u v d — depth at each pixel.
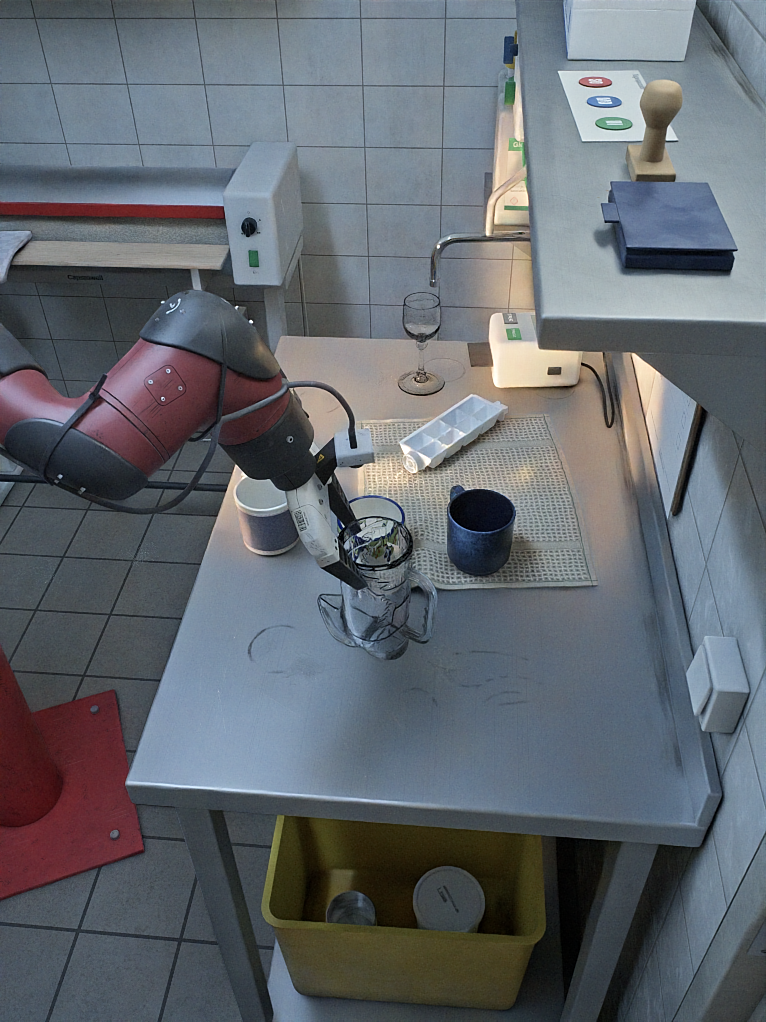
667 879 1.064
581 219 0.652
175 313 0.741
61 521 2.633
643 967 1.167
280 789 0.941
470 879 1.506
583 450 1.362
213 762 0.968
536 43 1.002
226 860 1.126
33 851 1.848
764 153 0.740
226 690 1.039
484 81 2.213
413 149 2.336
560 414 1.434
